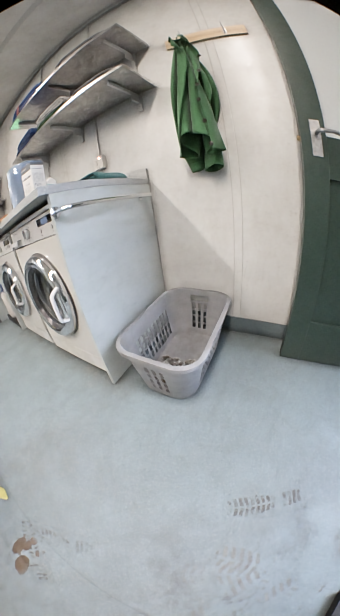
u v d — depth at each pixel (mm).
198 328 1160
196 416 721
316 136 331
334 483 324
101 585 158
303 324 749
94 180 598
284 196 638
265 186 657
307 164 419
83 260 652
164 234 1035
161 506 432
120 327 906
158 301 1025
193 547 296
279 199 657
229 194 757
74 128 767
